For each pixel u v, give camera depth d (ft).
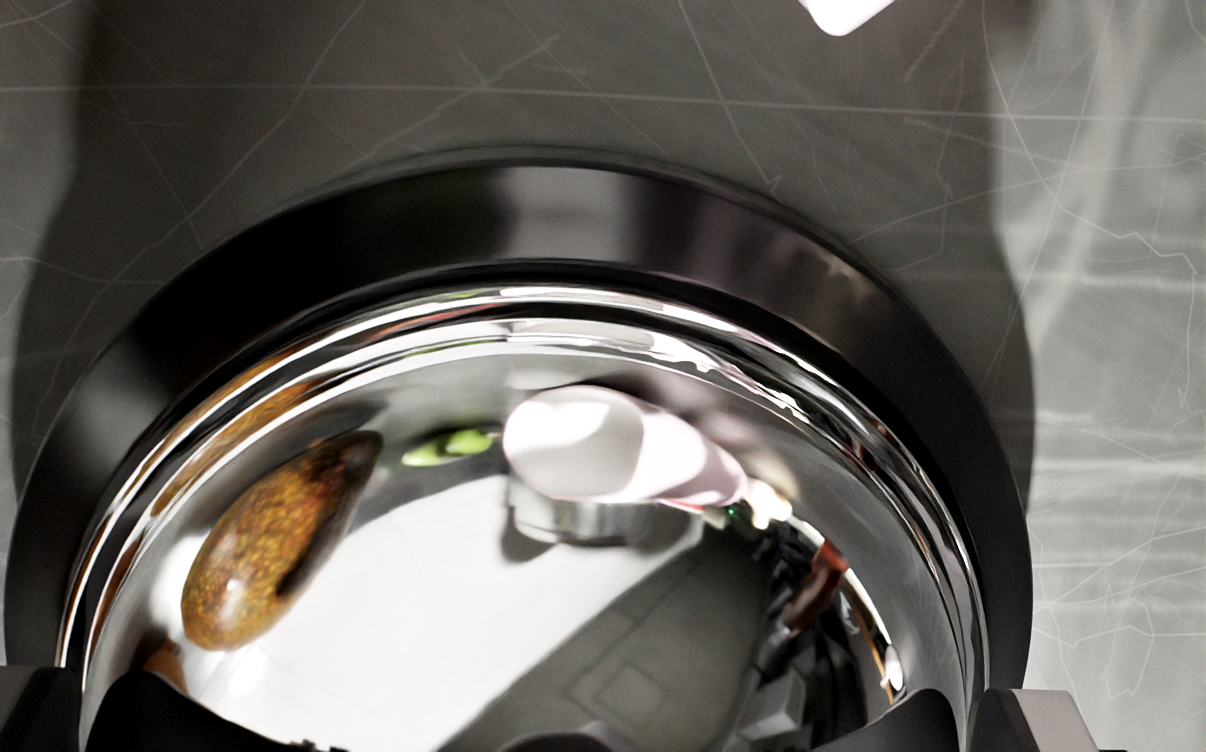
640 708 0.397
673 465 0.416
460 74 0.498
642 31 0.506
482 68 0.499
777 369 0.469
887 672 0.439
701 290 0.477
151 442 0.457
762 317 0.483
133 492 0.441
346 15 0.486
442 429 0.408
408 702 0.385
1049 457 0.585
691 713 0.402
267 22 0.482
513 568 0.393
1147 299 0.573
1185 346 0.582
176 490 0.441
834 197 0.536
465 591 0.390
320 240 0.466
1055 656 0.613
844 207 0.538
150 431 0.456
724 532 0.414
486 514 0.396
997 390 0.572
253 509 0.404
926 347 0.524
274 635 0.390
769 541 0.421
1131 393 0.584
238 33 0.481
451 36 0.494
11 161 0.479
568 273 0.467
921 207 0.544
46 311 0.495
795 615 0.419
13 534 0.484
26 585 0.481
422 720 0.386
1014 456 0.582
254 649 0.390
